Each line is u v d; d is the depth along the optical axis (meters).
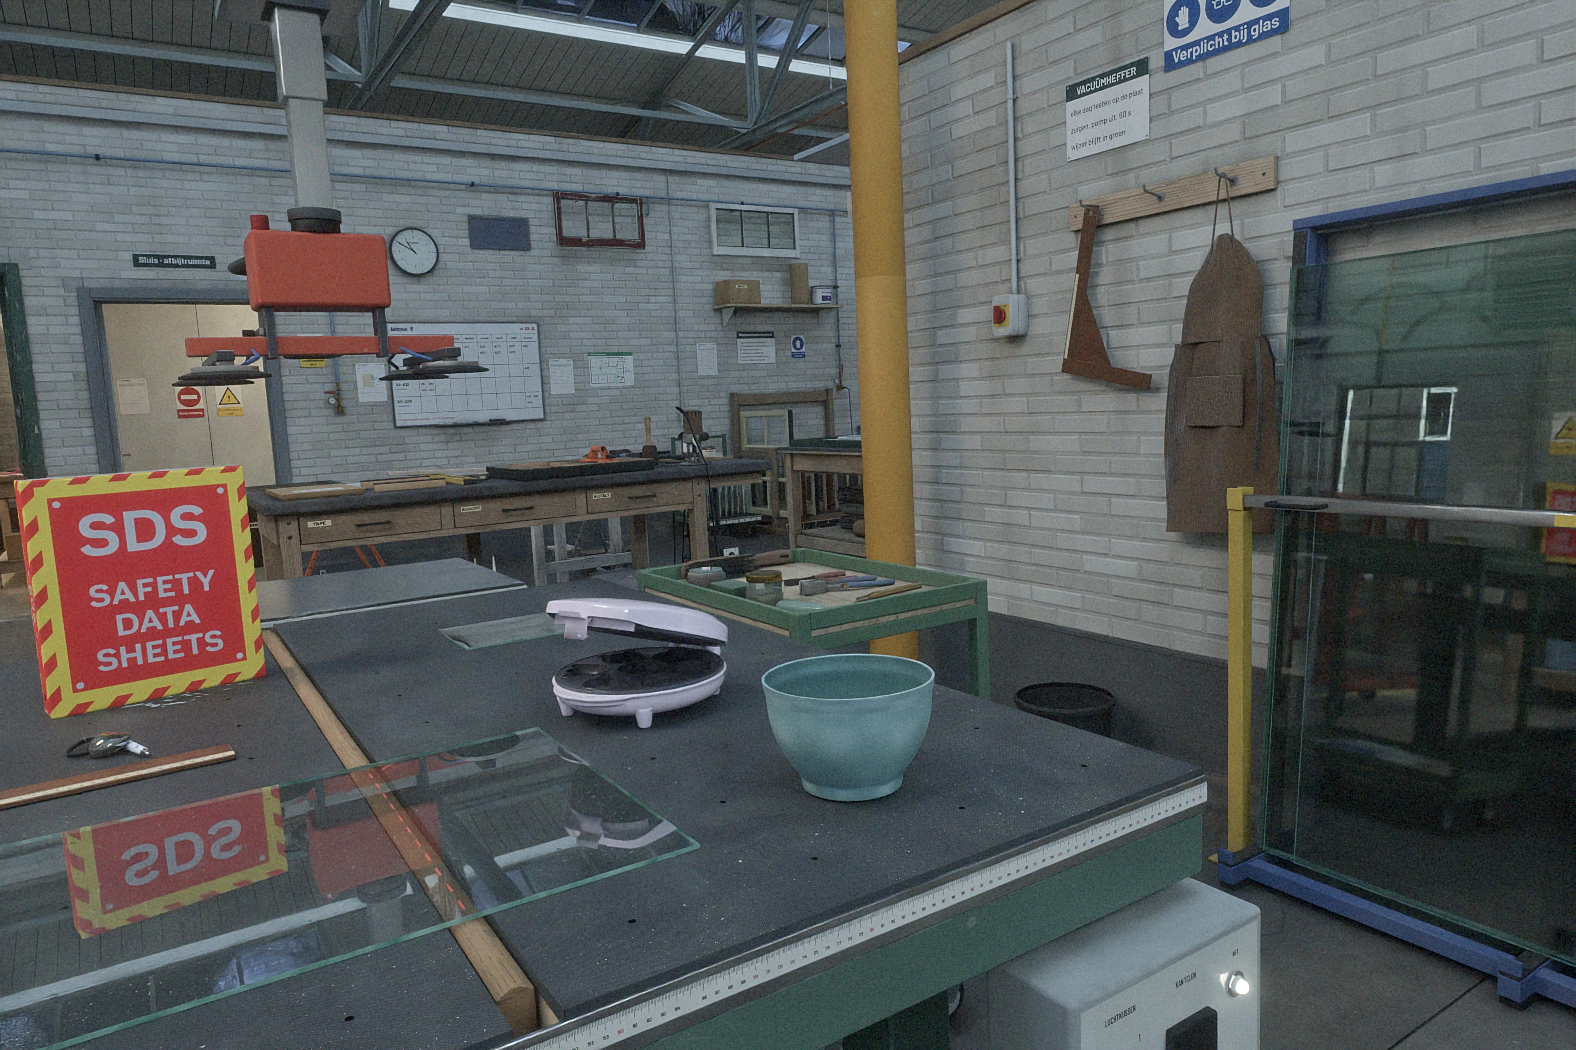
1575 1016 1.906
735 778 1.000
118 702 1.370
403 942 0.718
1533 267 1.990
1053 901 0.867
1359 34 2.354
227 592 1.455
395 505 4.395
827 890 0.764
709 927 0.719
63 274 6.818
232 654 1.464
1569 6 2.018
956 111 3.472
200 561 1.430
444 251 8.148
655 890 0.777
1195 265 2.771
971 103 3.414
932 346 3.703
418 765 1.081
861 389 3.416
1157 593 2.986
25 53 8.630
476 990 0.654
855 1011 0.756
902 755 0.911
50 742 1.224
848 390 10.195
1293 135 2.508
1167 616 2.967
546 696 1.320
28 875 0.857
